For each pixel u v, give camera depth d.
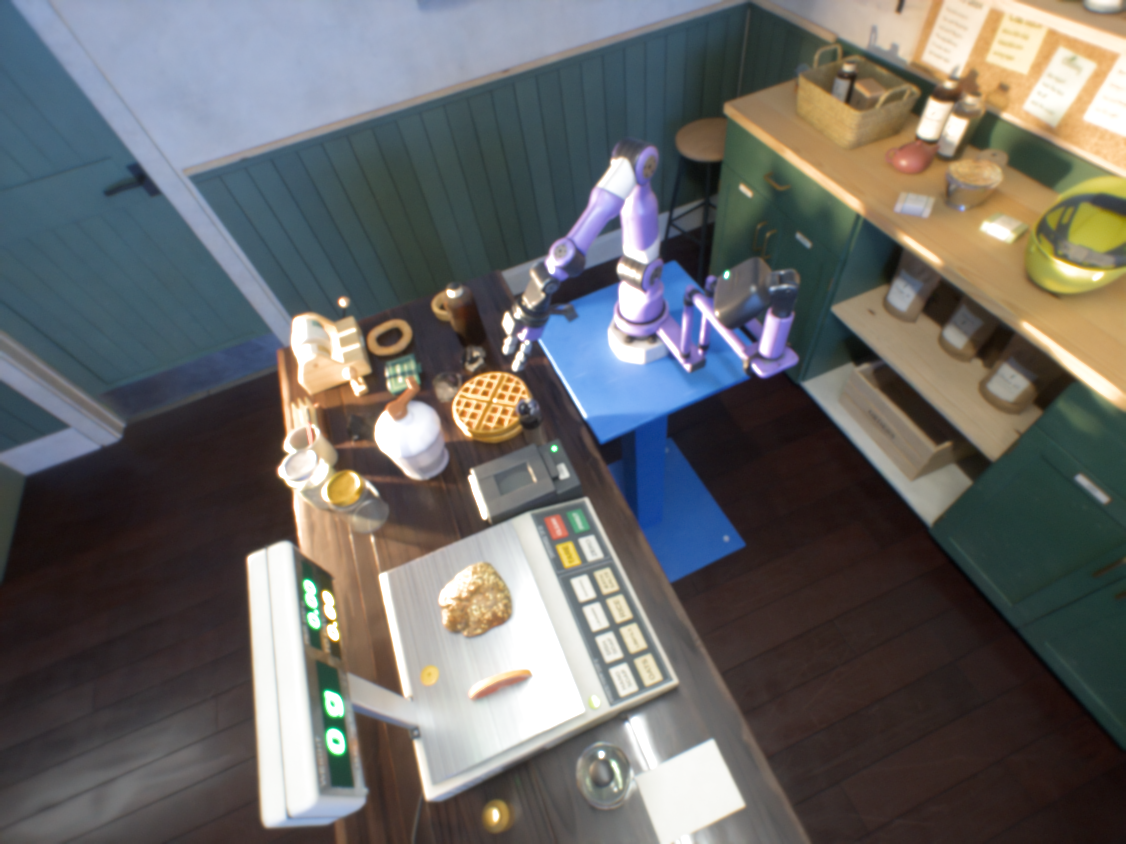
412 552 1.082
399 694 0.933
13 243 1.981
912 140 1.673
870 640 1.736
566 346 1.300
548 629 0.849
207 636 2.004
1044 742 1.535
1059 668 1.525
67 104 1.755
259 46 1.755
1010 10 1.221
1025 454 1.367
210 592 2.104
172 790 1.727
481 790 0.840
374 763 0.878
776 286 0.679
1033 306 1.250
